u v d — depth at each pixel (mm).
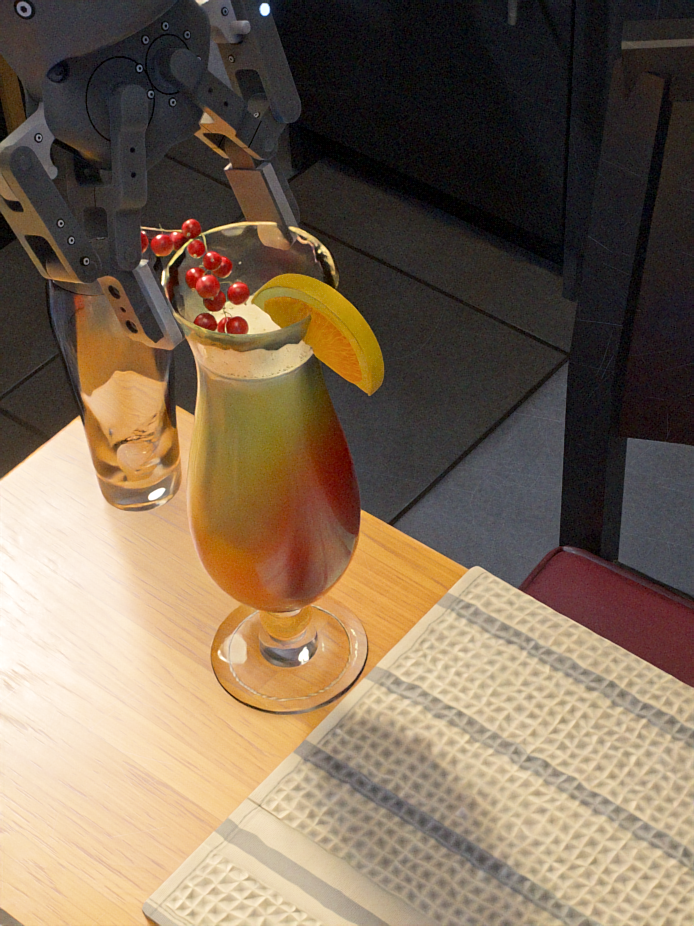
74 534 966
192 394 2127
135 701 889
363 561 944
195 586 938
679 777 843
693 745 854
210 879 817
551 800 838
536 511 1980
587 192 2057
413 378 2130
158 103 706
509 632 905
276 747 868
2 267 2299
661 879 807
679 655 1255
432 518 1979
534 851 820
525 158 2090
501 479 2014
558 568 1319
